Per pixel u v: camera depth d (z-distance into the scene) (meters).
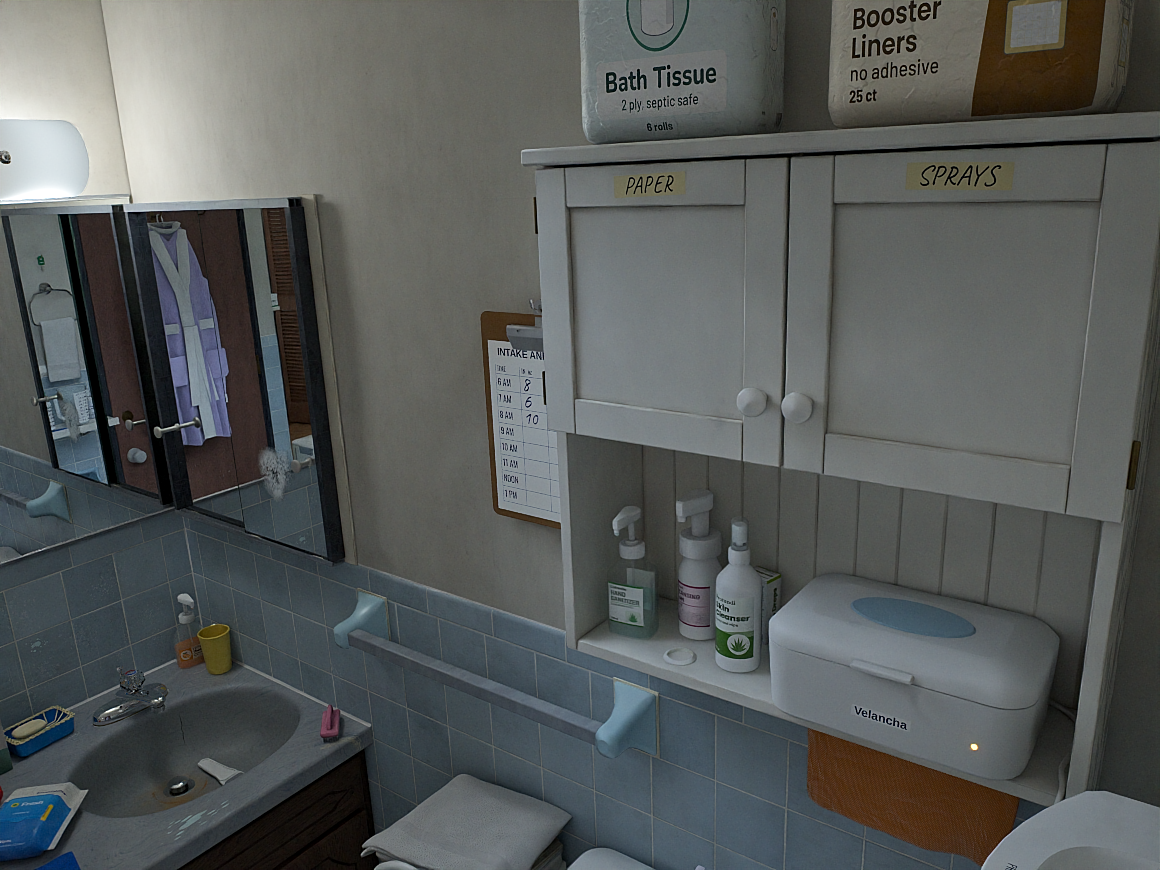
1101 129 0.663
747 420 0.910
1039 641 0.890
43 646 1.826
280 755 1.706
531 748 1.517
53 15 1.685
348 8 1.356
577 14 1.126
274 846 1.645
